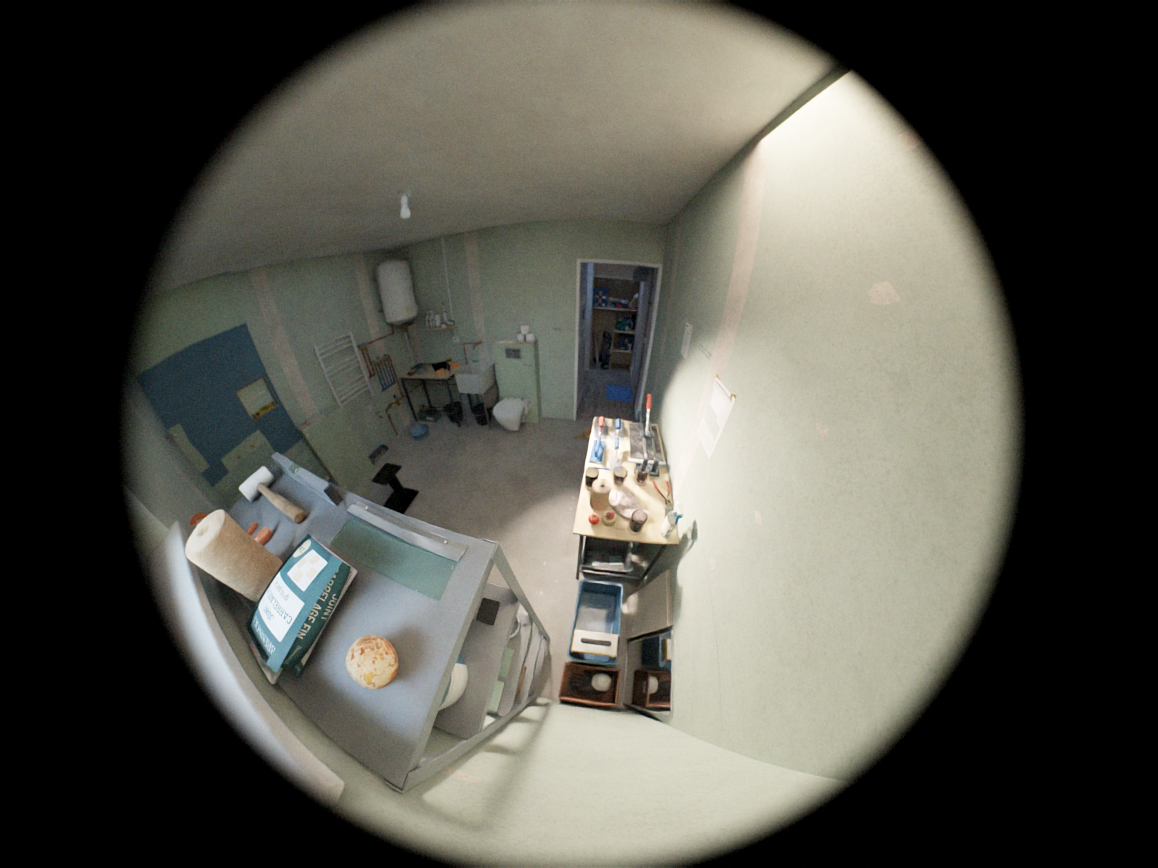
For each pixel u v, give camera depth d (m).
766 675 0.283
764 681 0.278
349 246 1.437
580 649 0.995
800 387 0.415
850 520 0.242
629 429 1.796
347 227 1.006
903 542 0.136
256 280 0.844
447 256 2.255
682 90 0.258
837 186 0.186
